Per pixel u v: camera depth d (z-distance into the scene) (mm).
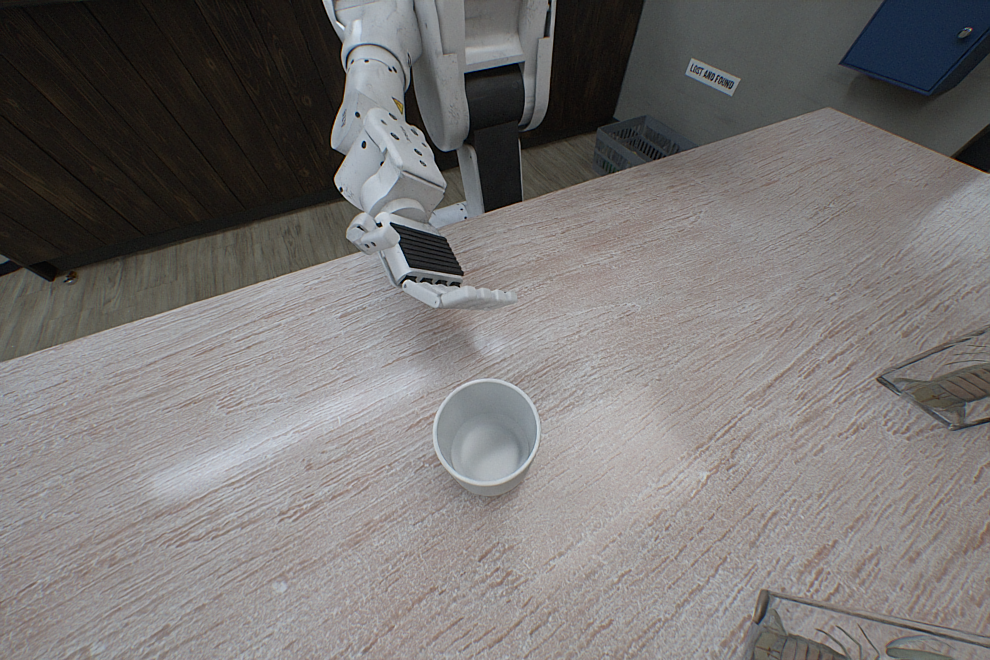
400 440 333
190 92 1224
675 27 1654
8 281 1467
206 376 372
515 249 493
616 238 508
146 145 1276
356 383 368
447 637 250
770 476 316
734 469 319
